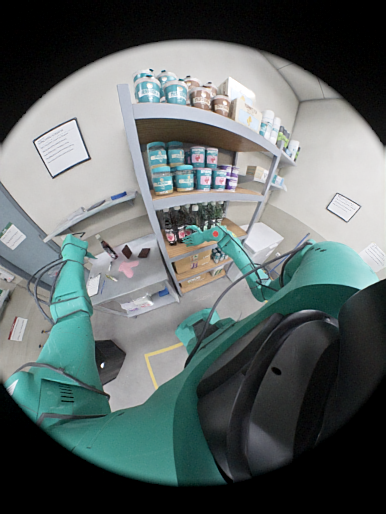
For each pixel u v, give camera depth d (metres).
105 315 1.153
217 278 1.470
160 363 0.820
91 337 0.104
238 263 0.391
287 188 0.770
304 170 0.465
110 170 0.349
